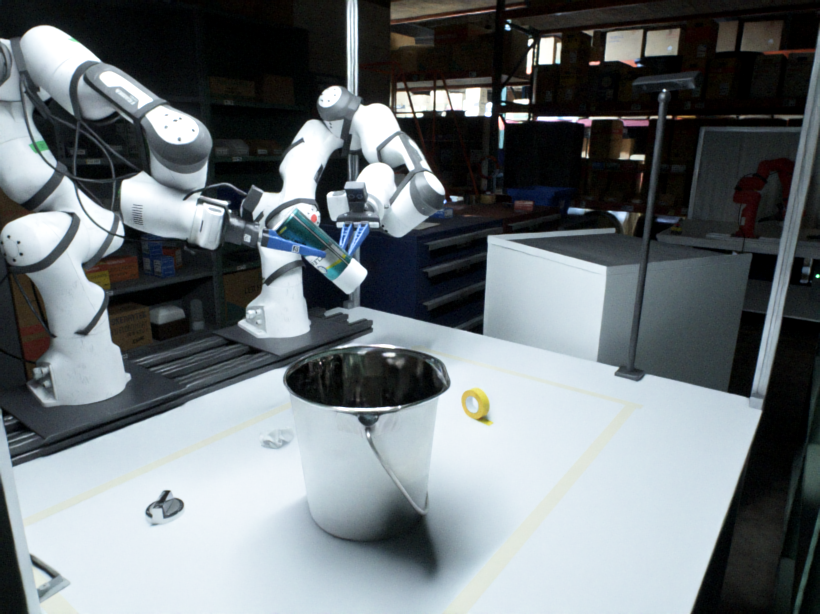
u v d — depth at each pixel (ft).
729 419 4.088
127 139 11.119
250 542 2.760
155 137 3.074
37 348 10.679
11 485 0.189
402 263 7.757
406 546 2.750
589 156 21.137
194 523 2.890
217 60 13.421
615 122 20.674
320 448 2.620
